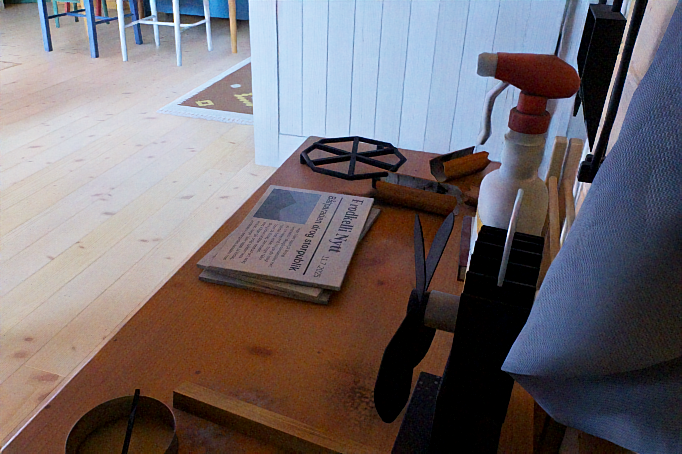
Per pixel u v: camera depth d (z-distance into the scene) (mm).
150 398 437
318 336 535
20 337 1402
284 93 2136
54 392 1254
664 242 188
